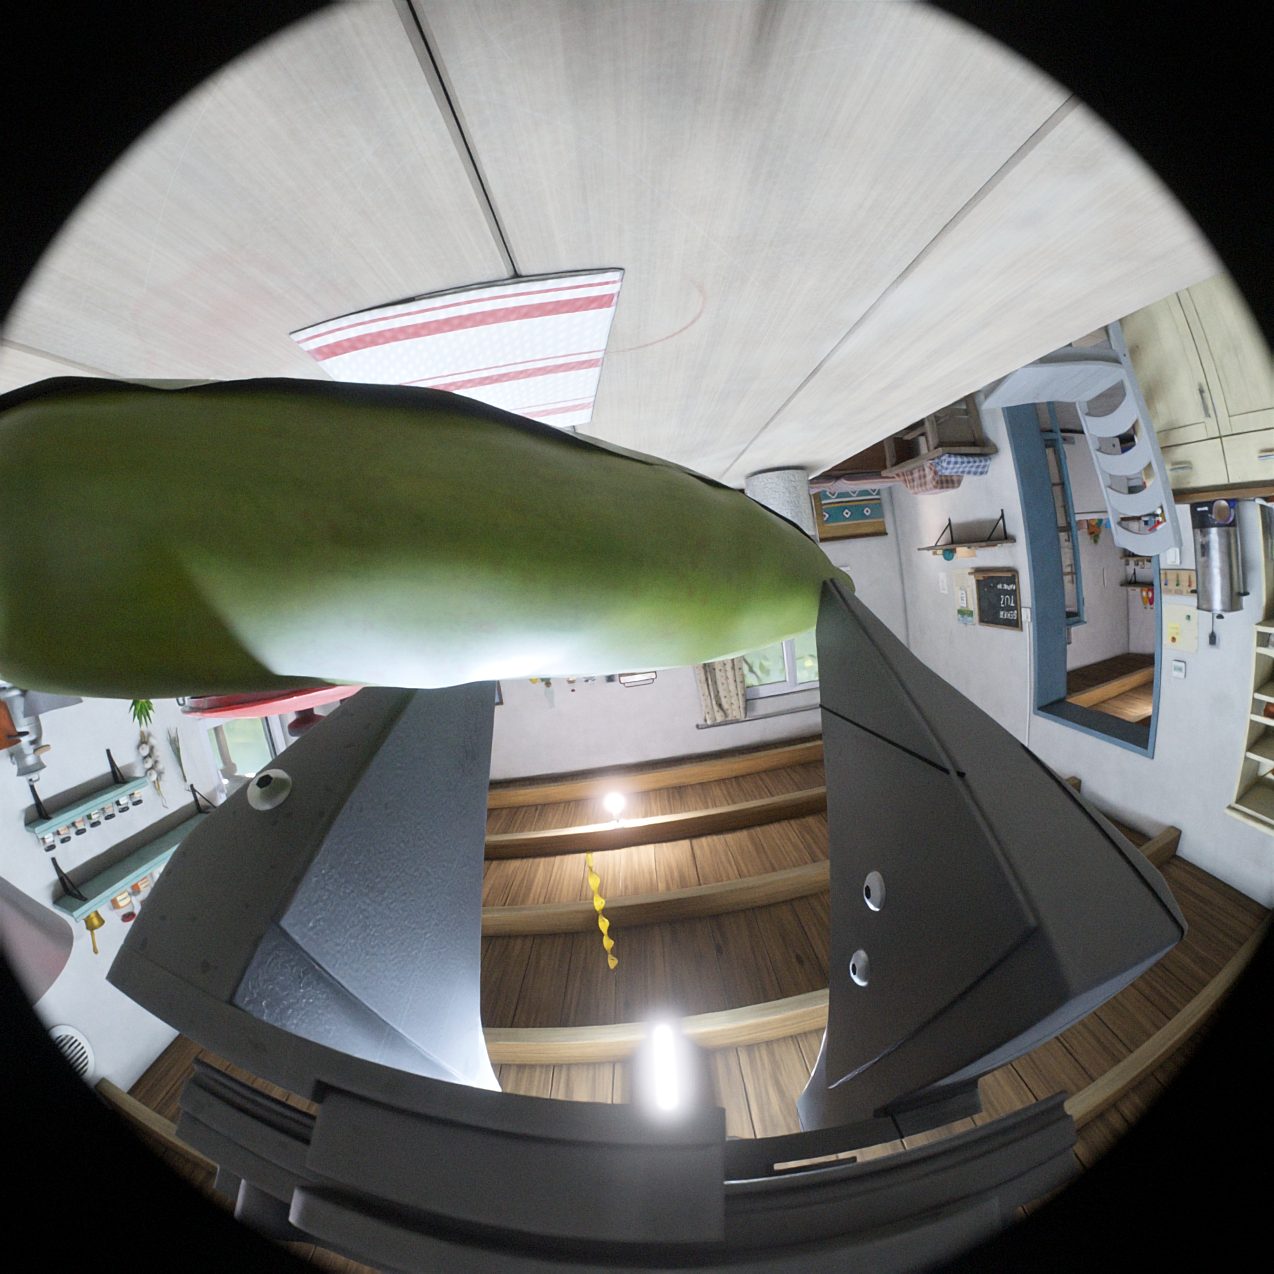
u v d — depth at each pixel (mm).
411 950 58
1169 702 1455
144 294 88
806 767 3691
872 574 4189
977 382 321
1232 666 1058
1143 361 992
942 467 2641
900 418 438
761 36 57
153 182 50
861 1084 58
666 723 4324
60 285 57
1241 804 842
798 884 2146
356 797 50
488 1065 81
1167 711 1468
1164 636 1474
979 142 79
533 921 2167
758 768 3779
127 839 1345
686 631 69
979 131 74
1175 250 84
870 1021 59
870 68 62
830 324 235
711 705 4161
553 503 50
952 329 230
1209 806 1142
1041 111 54
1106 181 70
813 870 2154
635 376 295
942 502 3328
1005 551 2696
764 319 229
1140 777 1637
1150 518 1459
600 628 58
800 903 2110
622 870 2704
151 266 79
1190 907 988
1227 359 610
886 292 197
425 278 151
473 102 74
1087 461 3360
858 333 246
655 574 60
